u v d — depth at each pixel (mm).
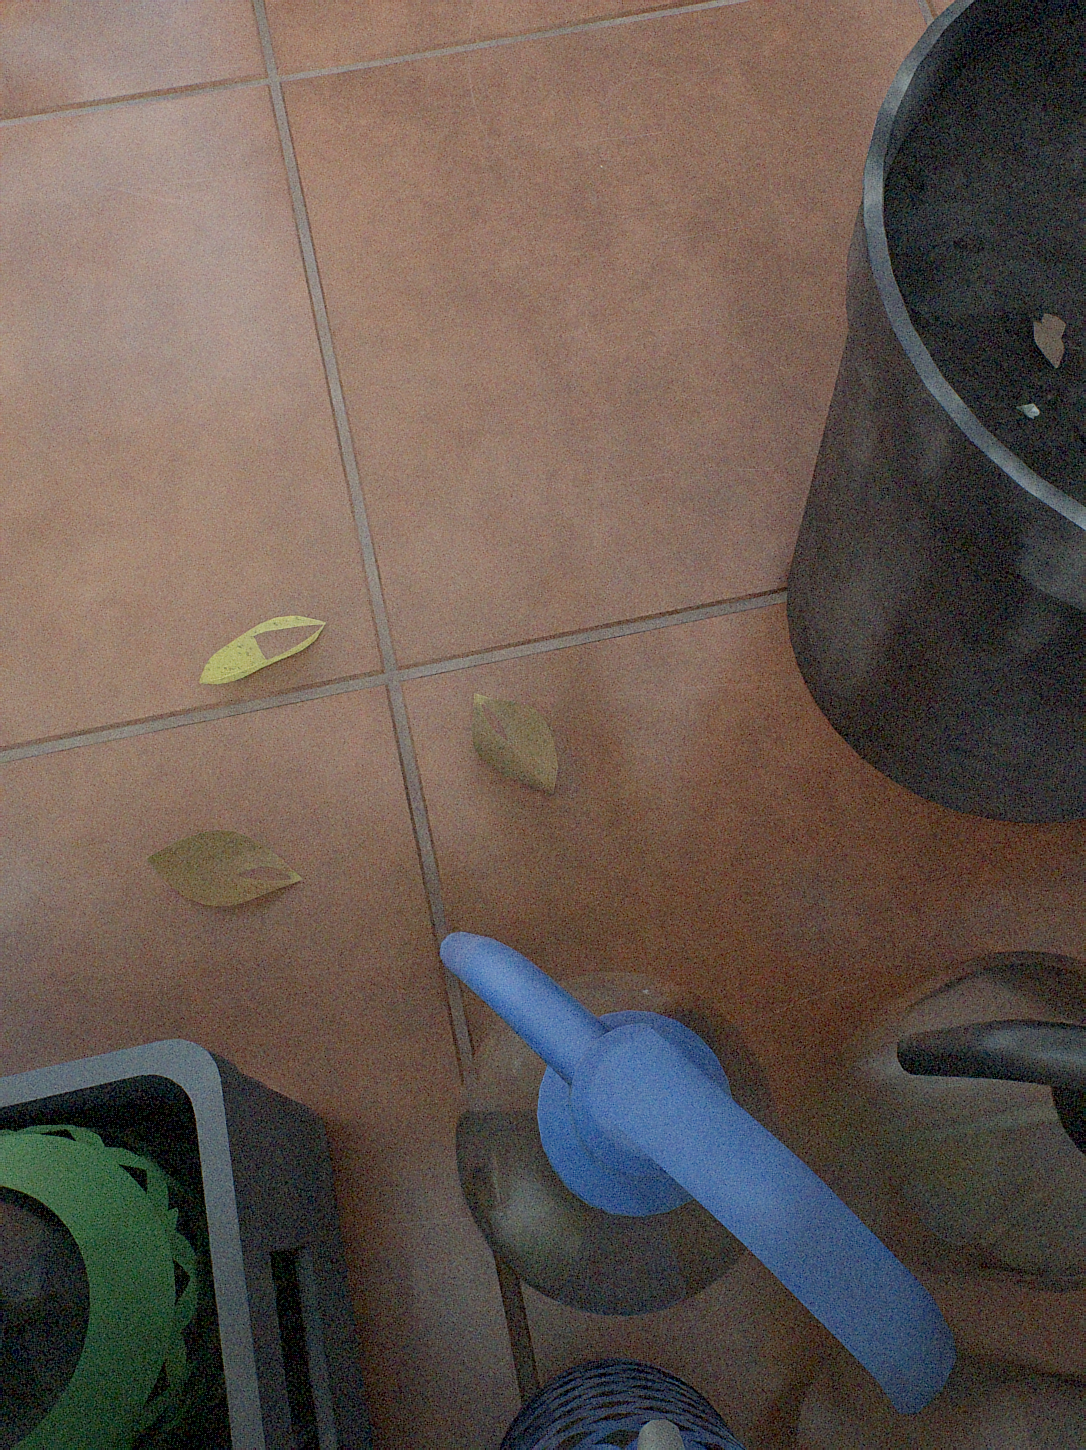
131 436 675
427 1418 516
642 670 628
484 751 606
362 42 769
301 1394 514
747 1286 532
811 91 755
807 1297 237
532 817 603
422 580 646
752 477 666
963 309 404
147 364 691
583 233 720
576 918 586
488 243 718
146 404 682
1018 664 447
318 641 634
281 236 720
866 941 582
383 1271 535
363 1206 543
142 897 590
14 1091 367
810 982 575
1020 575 390
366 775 610
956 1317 528
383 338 696
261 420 678
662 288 707
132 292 707
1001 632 435
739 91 755
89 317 701
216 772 611
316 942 582
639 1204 283
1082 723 467
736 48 766
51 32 771
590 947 581
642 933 583
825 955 580
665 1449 271
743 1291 532
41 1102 374
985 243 414
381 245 718
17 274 711
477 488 664
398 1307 530
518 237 719
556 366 690
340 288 708
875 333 395
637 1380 452
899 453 403
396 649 633
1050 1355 524
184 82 758
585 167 736
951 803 593
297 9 778
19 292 707
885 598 483
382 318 701
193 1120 485
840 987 575
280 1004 573
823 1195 238
